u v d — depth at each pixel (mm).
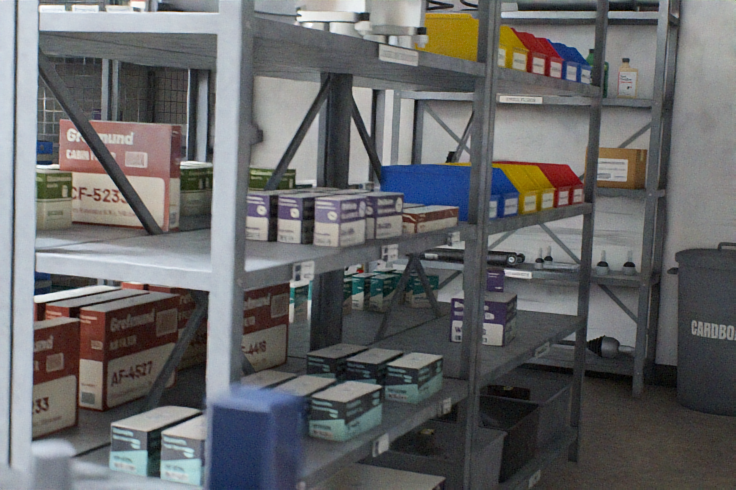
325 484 2794
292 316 3620
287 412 475
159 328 2615
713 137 5197
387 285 3936
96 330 2428
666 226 5305
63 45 2279
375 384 2674
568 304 5507
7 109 1913
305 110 5964
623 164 5097
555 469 3970
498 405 3711
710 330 4818
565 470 3964
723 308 4781
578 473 3936
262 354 2888
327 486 2779
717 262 4756
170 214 2352
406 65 2438
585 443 4319
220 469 473
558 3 5172
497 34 2850
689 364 4911
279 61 2514
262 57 2381
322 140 3017
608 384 5353
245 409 467
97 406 2442
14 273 1944
